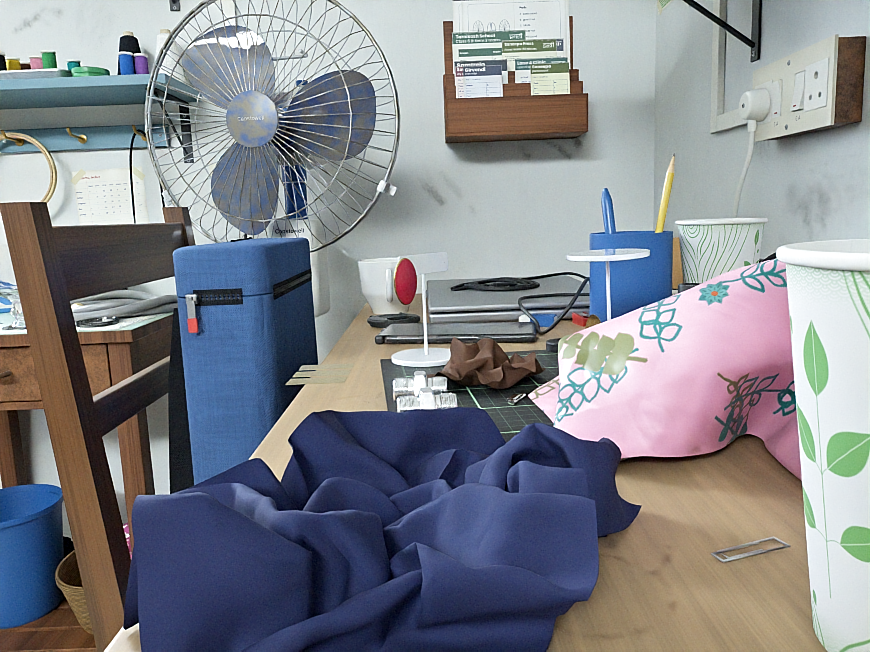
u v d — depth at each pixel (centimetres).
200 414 71.9
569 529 20.2
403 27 139.2
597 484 25.2
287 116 104.5
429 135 142.5
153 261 89.2
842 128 77.5
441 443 33.0
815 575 18.9
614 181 144.0
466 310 77.5
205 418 71.8
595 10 138.7
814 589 19.1
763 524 26.8
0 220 145.2
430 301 82.4
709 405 32.0
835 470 17.2
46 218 64.6
